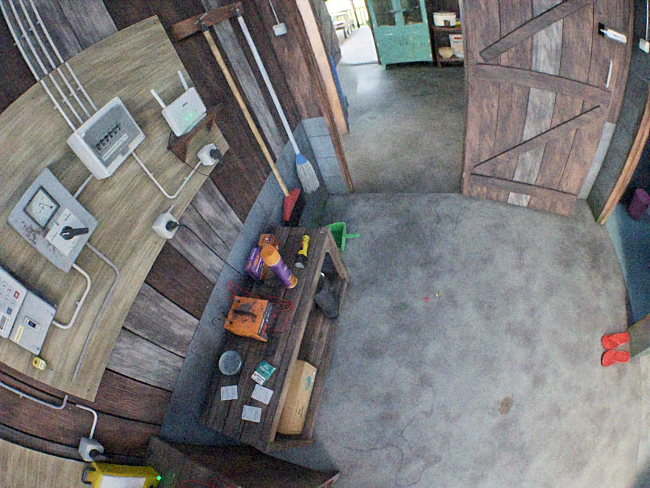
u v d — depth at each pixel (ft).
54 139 1.379
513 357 3.895
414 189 7.003
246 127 4.044
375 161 8.159
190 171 2.984
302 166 5.564
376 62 14.502
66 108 1.414
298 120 5.771
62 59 1.214
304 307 3.713
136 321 2.348
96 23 1.392
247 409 2.992
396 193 7.090
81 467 1.261
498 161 5.032
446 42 11.608
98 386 1.756
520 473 2.595
